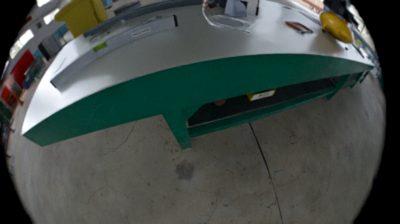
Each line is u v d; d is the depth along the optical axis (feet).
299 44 1.159
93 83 1.003
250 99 2.746
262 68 1.220
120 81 0.956
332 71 1.532
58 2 14.416
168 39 1.221
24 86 7.635
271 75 1.351
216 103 2.647
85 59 1.147
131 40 1.286
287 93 2.828
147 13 1.951
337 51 1.238
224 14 1.586
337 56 1.130
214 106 2.778
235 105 2.754
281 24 1.483
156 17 1.708
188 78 1.146
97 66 1.149
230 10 1.473
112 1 30.066
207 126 2.636
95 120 1.283
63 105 0.923
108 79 0.994
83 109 1.070
